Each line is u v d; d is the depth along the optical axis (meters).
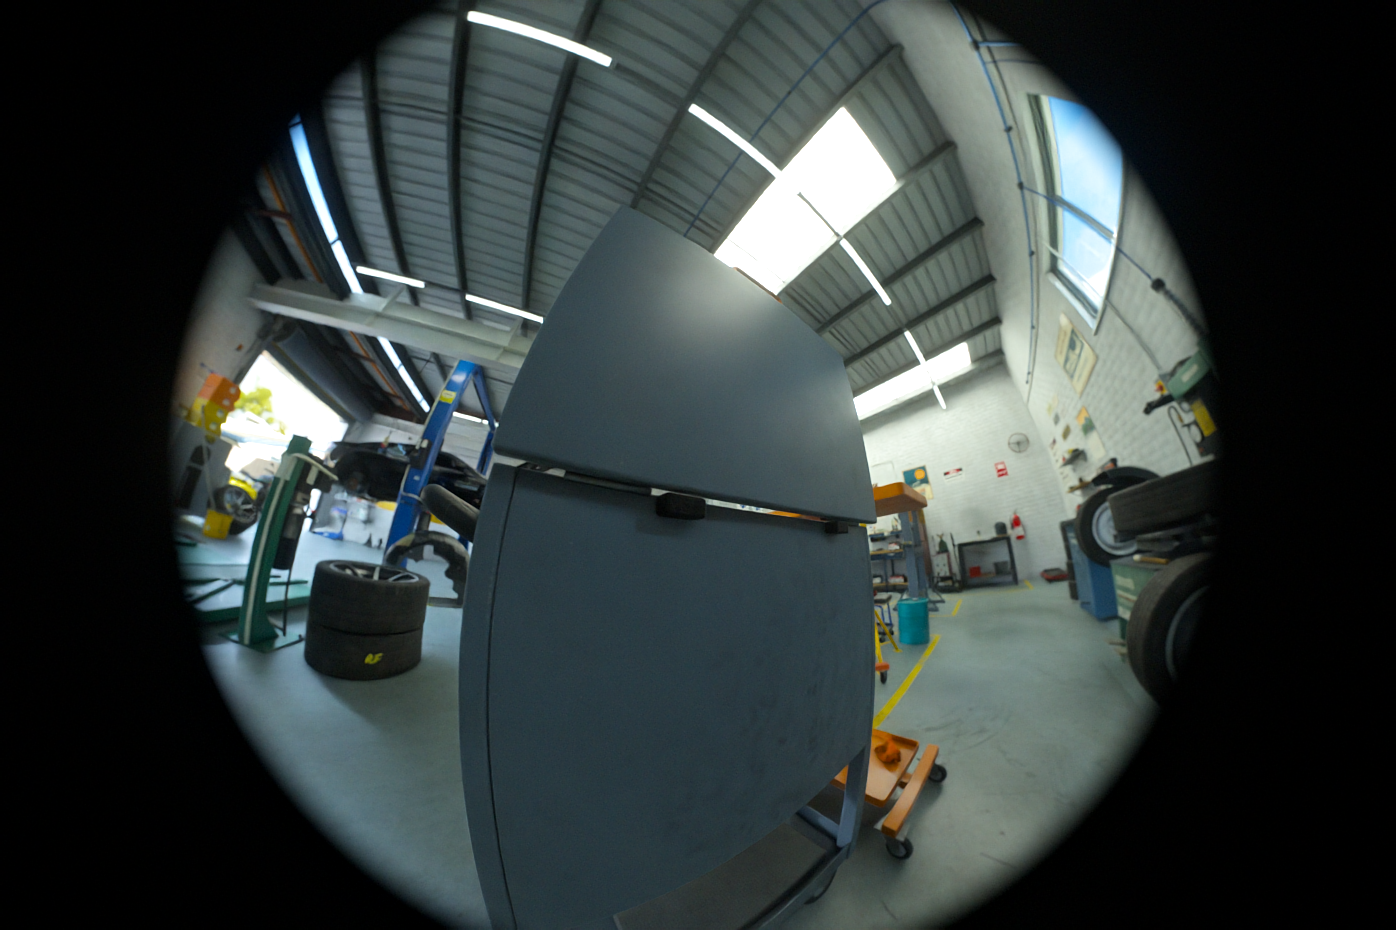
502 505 0.164
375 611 0.668
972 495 3.693
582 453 0.188
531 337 3.861
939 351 3.467
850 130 1.209
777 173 1.487
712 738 0.182
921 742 0.548
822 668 0.289
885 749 0.477
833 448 0.420
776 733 0.218
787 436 0.345
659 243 0.323
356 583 0.631
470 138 1.093
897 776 0.370
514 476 0.176
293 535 0.534
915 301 2.812
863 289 2.854
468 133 1.043
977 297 2.408
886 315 3.166
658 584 0.213
